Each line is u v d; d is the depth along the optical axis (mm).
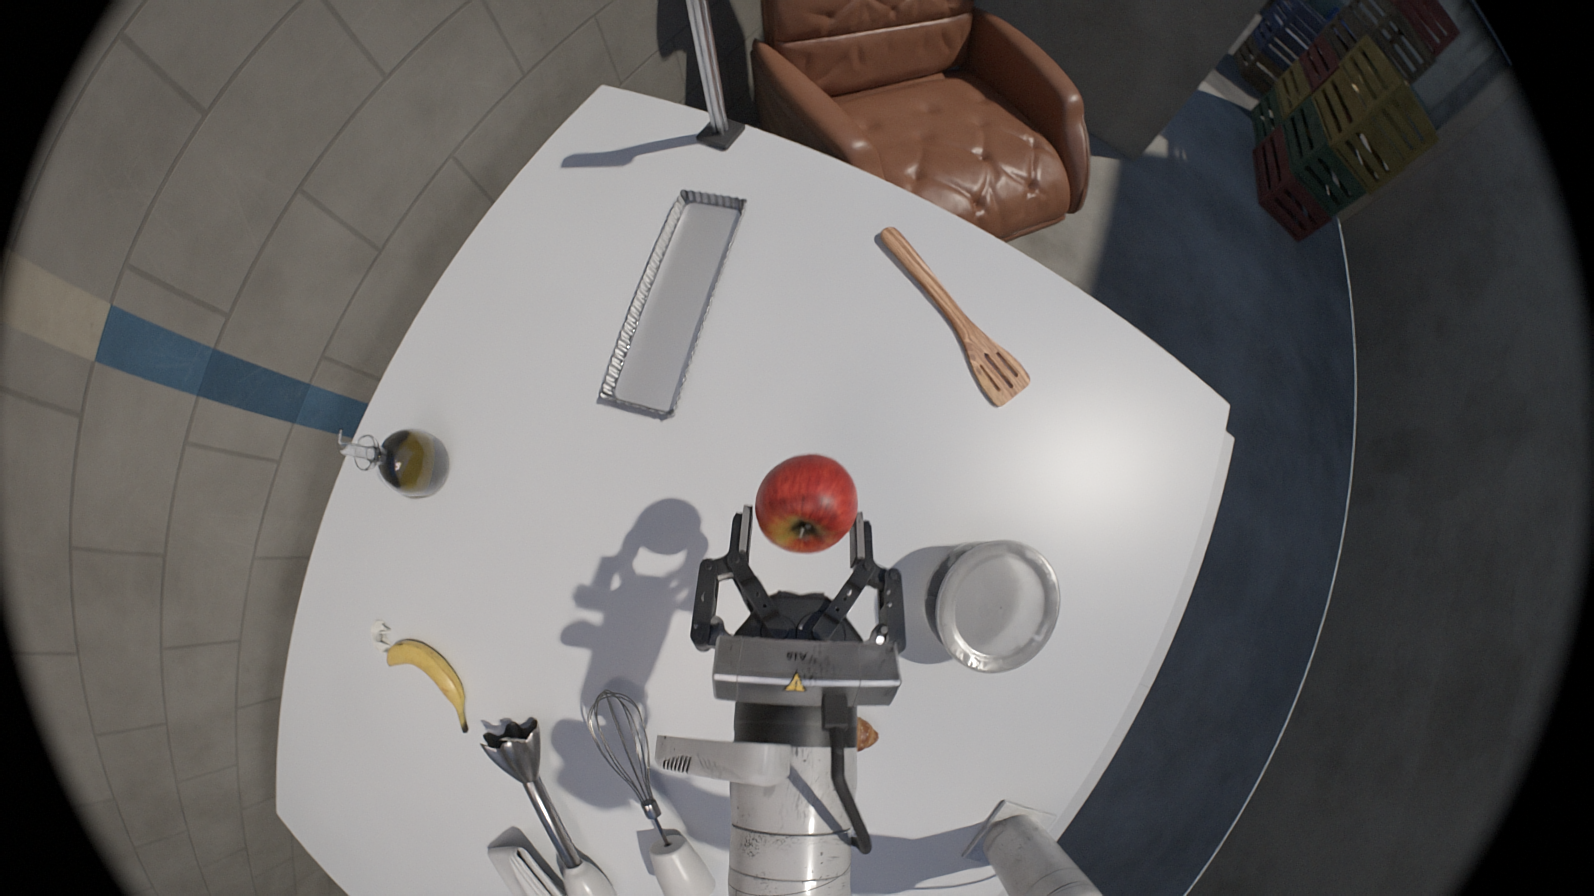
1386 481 1015
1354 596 1020
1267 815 873
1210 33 788
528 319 628
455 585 561
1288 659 1137
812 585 564
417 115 474
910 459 590
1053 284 633
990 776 514
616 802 510
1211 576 1217
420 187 561
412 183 541
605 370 613
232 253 295
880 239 644
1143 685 532
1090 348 616
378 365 652
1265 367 1349
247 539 447
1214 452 588
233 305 327
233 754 372
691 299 627
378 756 503
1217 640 1175
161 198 150
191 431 305
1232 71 1744
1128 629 545
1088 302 629
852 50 919
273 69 214
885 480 586
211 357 315
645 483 586
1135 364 612
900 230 647
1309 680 1075
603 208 659
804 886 172
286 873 434
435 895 449
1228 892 764
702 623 281
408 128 474
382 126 429
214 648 367
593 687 540
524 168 681
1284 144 1276
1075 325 622
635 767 521
